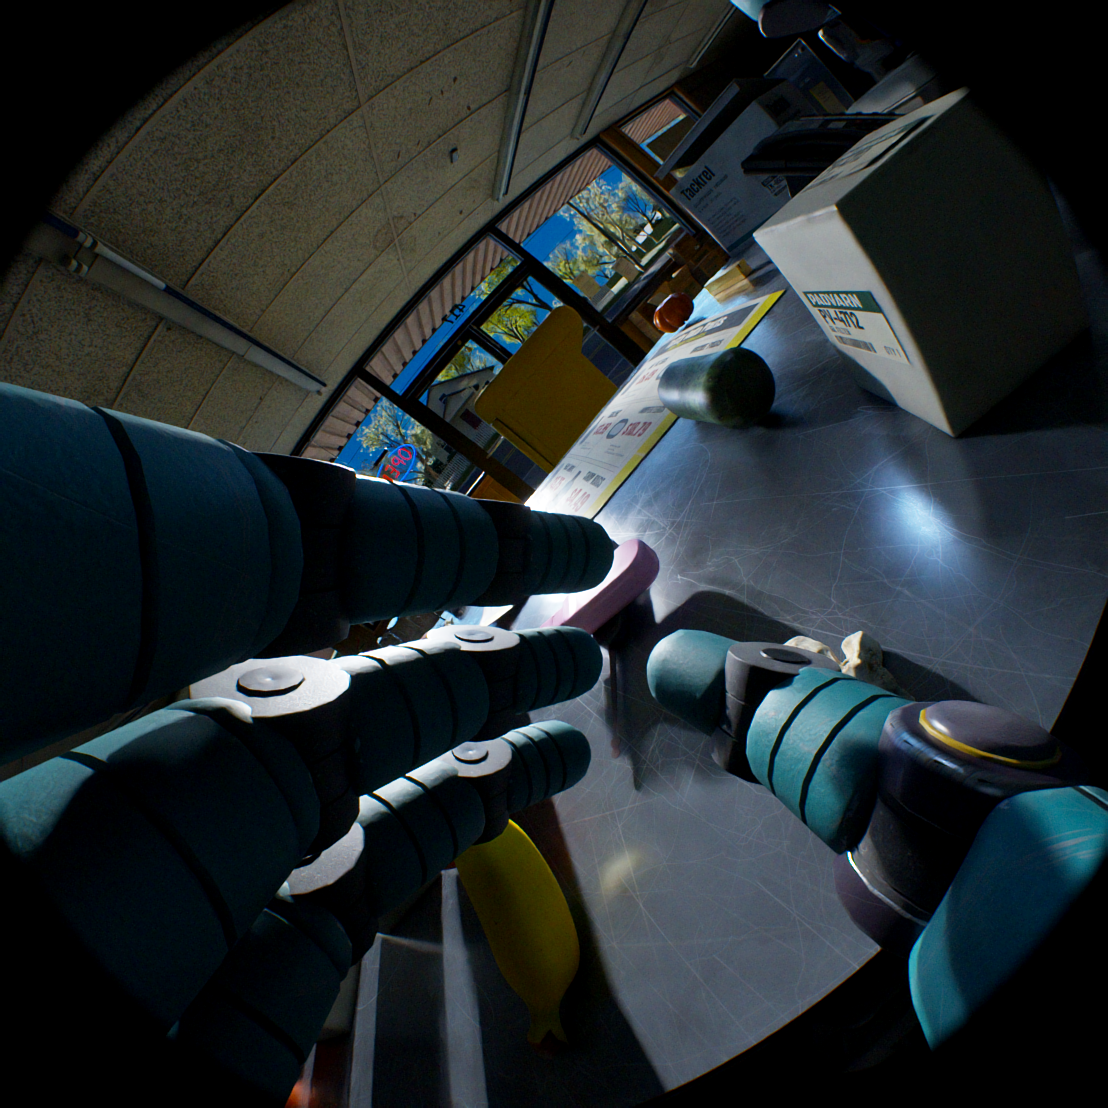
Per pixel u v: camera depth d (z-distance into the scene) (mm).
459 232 2845
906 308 89
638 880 117
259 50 503
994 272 72
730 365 218
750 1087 381
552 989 90
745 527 196
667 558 241
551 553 101
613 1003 85
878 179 68
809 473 177
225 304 1305
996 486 90
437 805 82
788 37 3015
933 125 52
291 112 790
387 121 1181
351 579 55
